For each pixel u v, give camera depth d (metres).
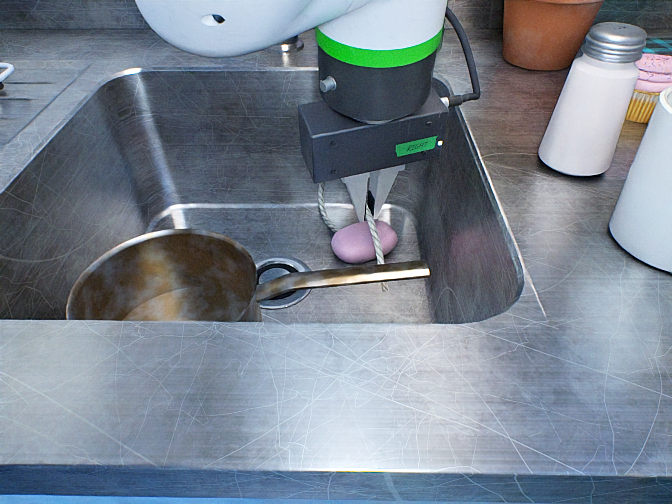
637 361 0.264
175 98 0.608
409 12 0.344
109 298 0.506
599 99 0.357
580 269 0.318
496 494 0.233
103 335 0.279
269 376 0.258
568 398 0.247
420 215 0.658
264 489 0.234
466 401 0.246
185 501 0.293
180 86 0.599
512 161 0.420
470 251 0.427
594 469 0.220
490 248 0.376
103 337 0.278
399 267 0.460
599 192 0.384
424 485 0.228
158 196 0.675
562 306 0.294
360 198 0.537
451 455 0.225
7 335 0.280
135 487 0.235
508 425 0.236
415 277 0.456
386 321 0.538
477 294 0.402
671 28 0.682
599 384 0.253
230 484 0.231
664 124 0.282
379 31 0.352
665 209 0.295
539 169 0.410
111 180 0.569
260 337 0.278
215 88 0.599
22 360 0.266
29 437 0.233
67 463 0.223
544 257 0.327
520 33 0.553
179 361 0.265
